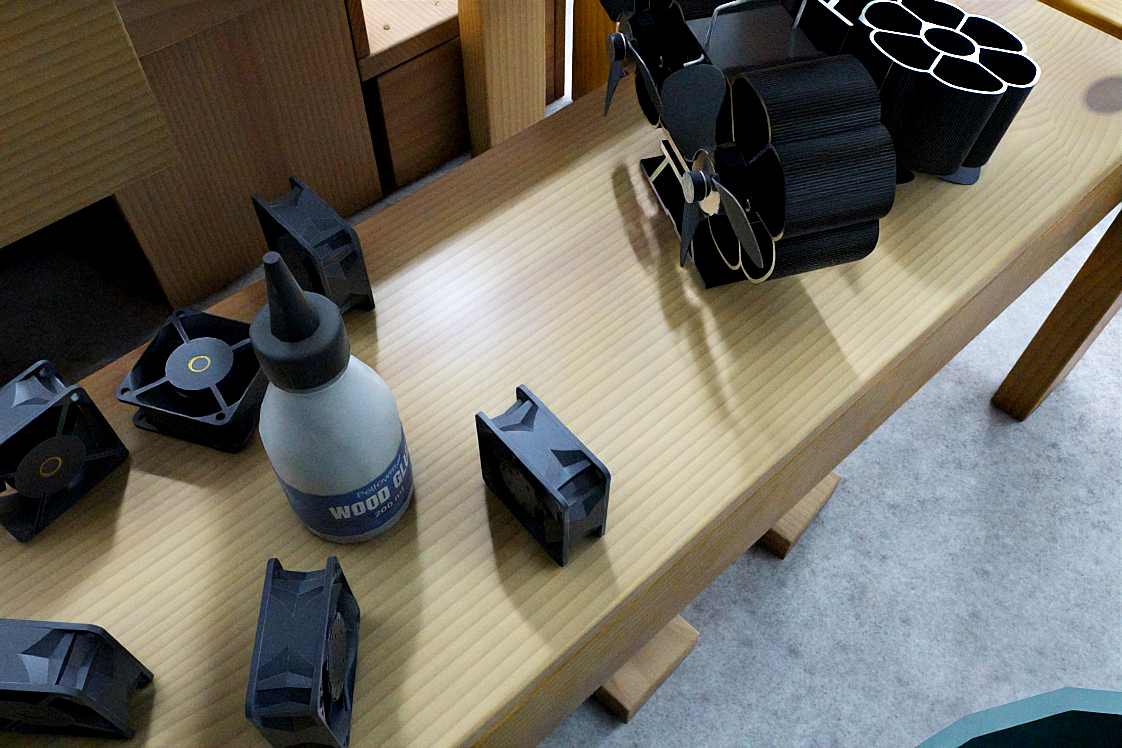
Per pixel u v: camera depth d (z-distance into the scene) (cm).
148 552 40.8
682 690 76.0
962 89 47.5
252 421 44.4
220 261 99.4
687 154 43.8
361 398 35.4
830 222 40.4
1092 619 80.0
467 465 43.7
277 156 95.9
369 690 37.3
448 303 49.7
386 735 36.3
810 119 39.3
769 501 48.6
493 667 37.9
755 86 39.5
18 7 43.3
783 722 74.6
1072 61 63.3
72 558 40.6
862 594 81.2
